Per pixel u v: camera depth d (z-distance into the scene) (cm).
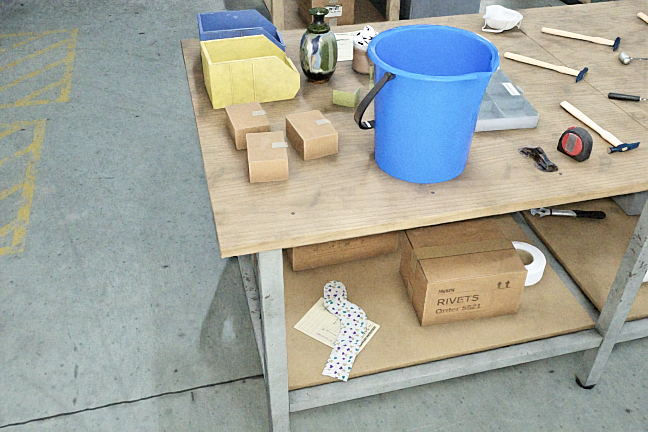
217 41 169.4
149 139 317.1
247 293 199.1
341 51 194.4
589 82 179.3
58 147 310.5
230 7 462.7
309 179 140.4
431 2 347.5
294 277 202.4
